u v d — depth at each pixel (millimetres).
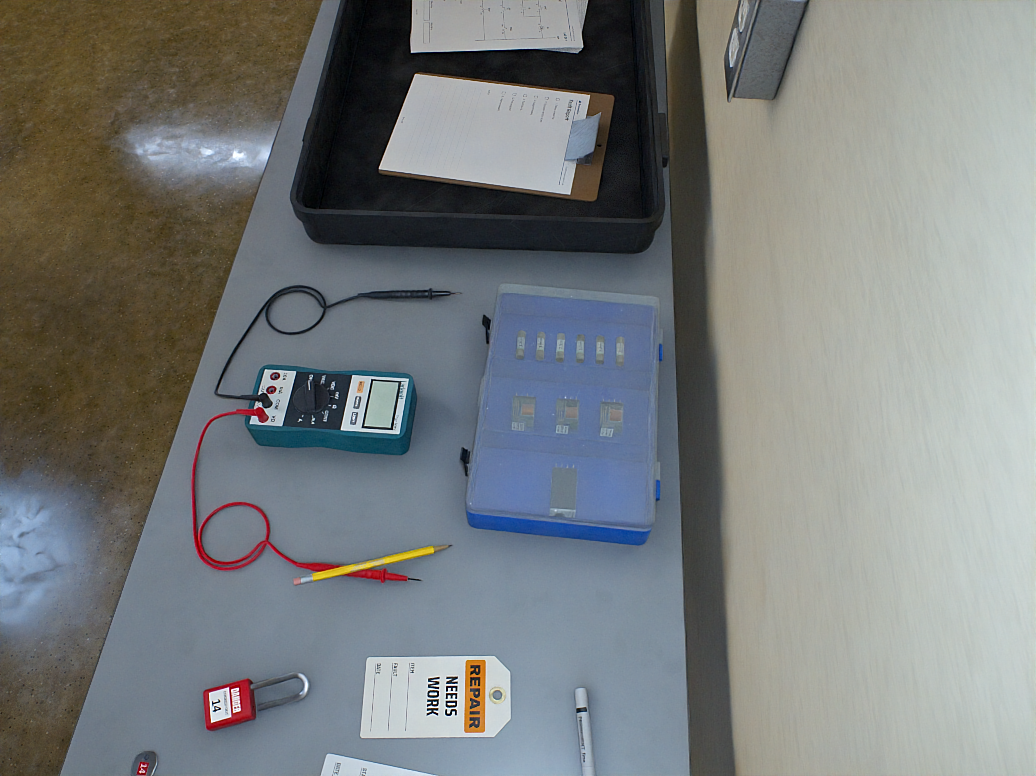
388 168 1126
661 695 776
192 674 786
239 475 899
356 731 759
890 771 448
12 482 1714
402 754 748
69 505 1686
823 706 556
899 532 457
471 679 783
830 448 575
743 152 912
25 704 1478
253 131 2291
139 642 803
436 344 993
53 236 2082
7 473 1725
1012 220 364
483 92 1212
